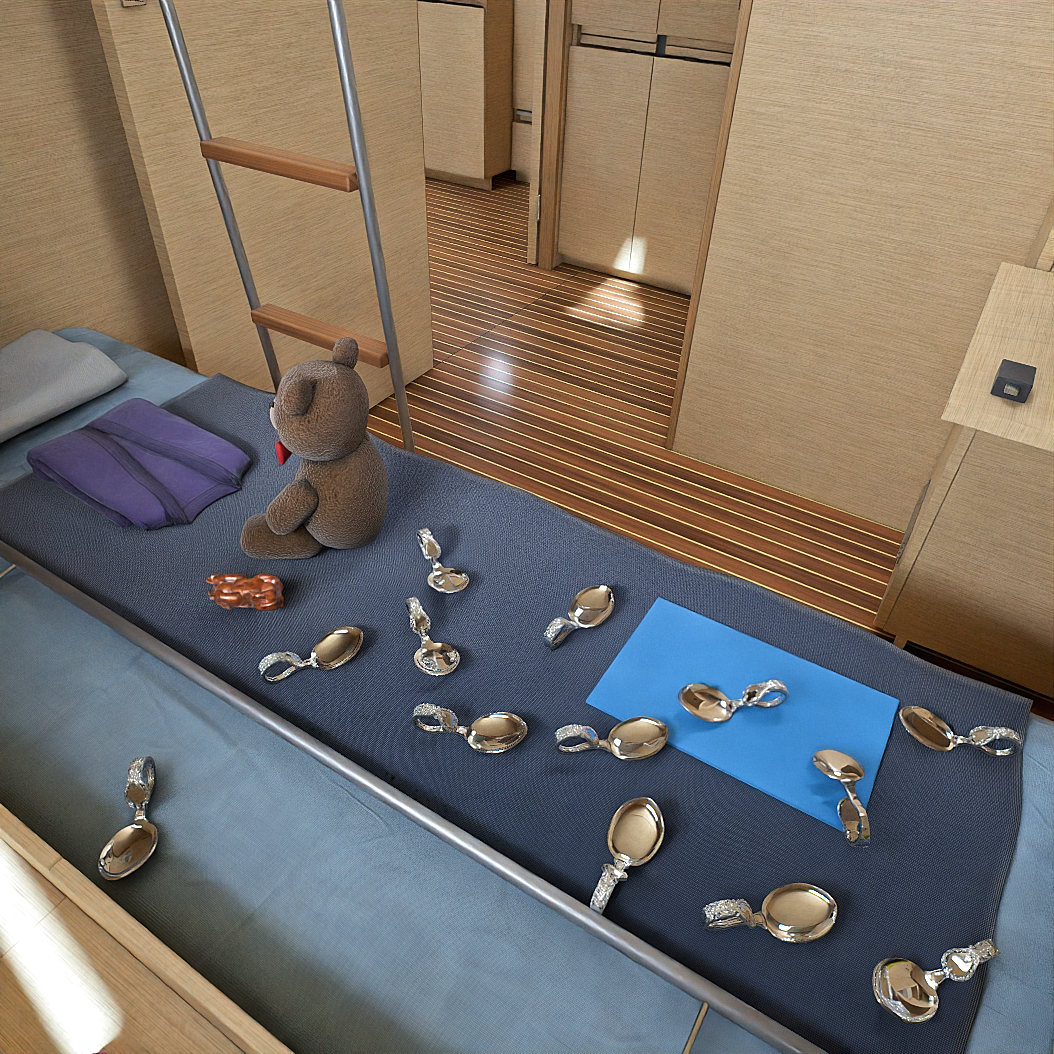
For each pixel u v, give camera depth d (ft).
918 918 2.061
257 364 5.640
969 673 4.853
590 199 8.996
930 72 4.322
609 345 8.117
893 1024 1.859
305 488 2.772
